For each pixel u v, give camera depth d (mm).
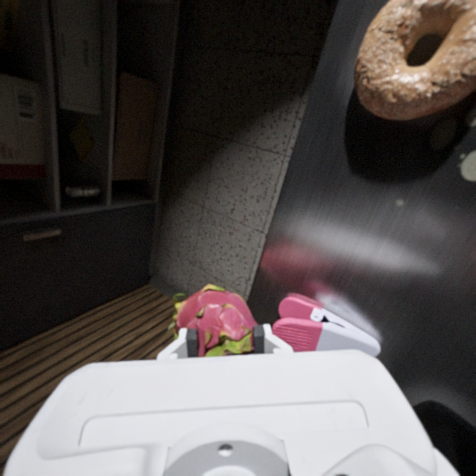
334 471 61
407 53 195
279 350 186
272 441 113
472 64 169
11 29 945
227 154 1349
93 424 133
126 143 1334
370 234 246
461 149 199
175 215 1652
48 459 109
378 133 225
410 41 188
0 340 1106
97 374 160
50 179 1076
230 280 1520
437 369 240
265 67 1147
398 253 237
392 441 118
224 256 1506
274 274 313
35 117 979
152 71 1351
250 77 1194
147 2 1256
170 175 1601
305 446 116
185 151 1496
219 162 1386
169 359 181
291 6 1042
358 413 133
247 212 1358
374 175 234
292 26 1055
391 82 192
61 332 1287
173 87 1396
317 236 274
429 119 206
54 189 1076
